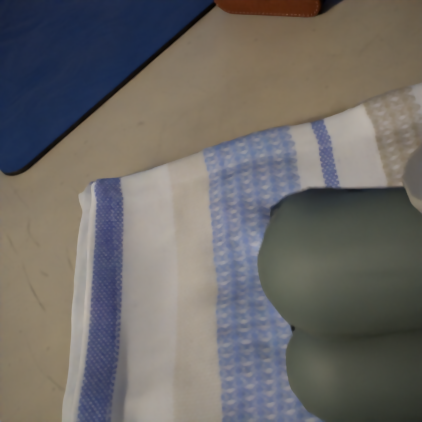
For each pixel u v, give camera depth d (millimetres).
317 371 121
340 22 385
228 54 407
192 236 313
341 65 364
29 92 459
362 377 118
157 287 306
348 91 351
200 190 323
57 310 340
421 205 91
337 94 353
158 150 381
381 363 117
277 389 254
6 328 346
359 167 300
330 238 97
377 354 117
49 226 379
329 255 96
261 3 407
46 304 346
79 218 373
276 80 377
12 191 410
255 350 268
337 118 312
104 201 334
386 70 349
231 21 425
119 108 417
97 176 388
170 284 305
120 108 417
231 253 298
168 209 325
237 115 373
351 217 97
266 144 319
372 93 344
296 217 101
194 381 268
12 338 341
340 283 96
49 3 521
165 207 327
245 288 288
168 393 269
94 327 294
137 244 321
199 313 287
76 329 298
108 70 438
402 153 293
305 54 380
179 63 420
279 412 248
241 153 323
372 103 305
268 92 374
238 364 266
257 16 418
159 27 444
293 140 316
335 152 308
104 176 386
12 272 369
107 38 461
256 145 322
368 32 371
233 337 273
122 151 392
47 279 356
